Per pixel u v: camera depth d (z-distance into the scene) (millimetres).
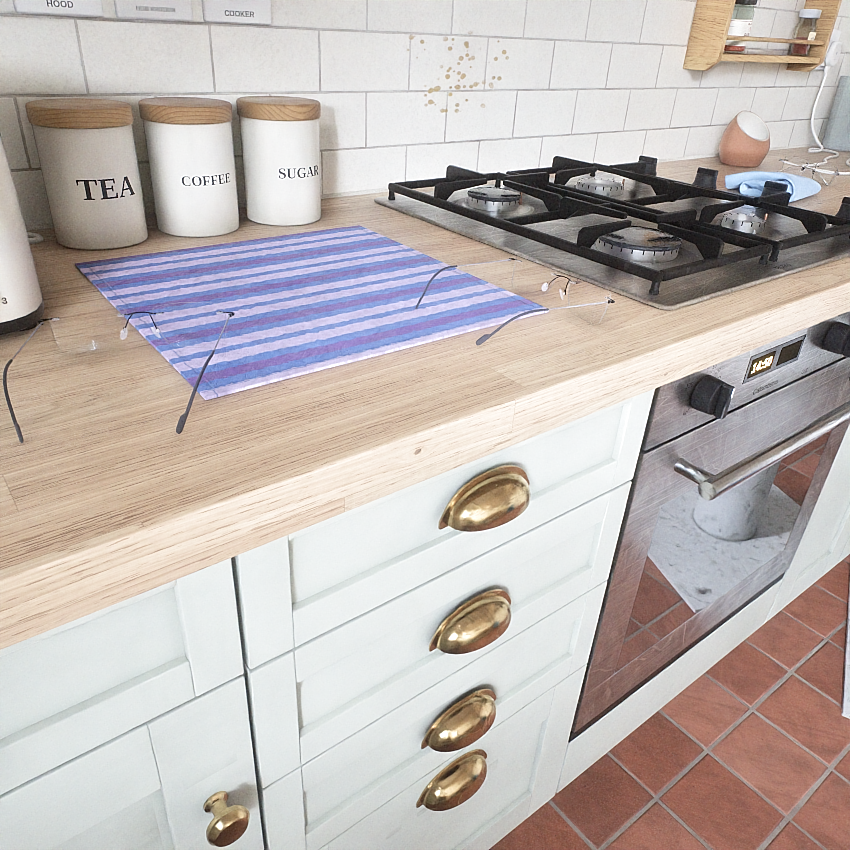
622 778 1233
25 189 786
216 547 388
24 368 502
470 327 605
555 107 1221
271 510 401
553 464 655
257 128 816
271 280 685
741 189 1193
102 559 346
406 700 660
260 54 879
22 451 410
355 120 998
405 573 572
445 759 764
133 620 433
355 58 958
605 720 1033
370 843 740
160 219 809
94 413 452
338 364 531
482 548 627
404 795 741
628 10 1229
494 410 488
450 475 566
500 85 1128
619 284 720
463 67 1071
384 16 958
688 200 1105
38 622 340
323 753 614
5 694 400
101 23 763
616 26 1228
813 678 1449
